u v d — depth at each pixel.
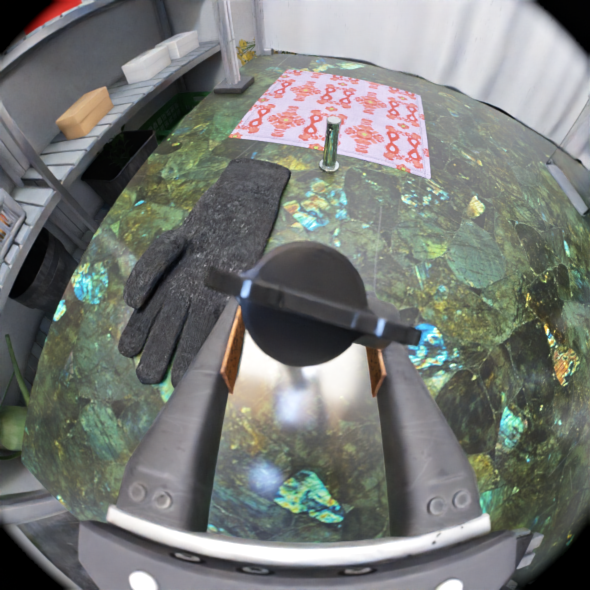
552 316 0.225
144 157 0.882
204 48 0.834
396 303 0.236
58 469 0.163
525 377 0.201
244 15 0.766
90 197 0.967
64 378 0.205
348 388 0.208
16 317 0.683
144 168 0.316
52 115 0.574
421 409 0.059
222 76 1.132
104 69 0.685
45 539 0.311
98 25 0.488
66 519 0.505
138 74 0.687
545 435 0.172
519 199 0.296
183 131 0.346
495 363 0.209
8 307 0.636
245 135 0.331
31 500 0.402
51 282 0.606
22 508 0.328
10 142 0.444
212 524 0.160
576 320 0.220
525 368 0.205
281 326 0.051
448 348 0.218
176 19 0.777
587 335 0.211
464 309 0.232
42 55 0.356
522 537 0.098
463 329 0.224
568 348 0.207
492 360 0.211
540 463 0.160
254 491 0.175
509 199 0.294
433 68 0.409
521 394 0.194
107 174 0.931
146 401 0.202
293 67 0.439
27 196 0.498
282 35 0.452
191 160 0.315
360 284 0.052
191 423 0.057
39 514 0.400
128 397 0.202
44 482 0.152
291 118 0.347
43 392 0.196
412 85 0.420
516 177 0.316
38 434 0.176
